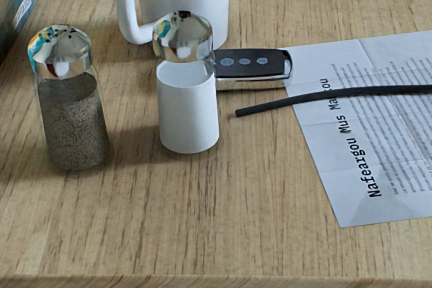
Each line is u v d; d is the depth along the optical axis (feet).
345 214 1.367
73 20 1.917
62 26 1.343
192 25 1.342
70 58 1.312
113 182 1.453
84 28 1.887
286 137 1.539
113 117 1.608
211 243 1.325
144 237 1.341
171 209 1.392
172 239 1.335
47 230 1.363
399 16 1.877
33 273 1.288
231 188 1.429
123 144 1.539
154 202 1.407
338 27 1.850
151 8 1.705
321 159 1.482
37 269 1.294
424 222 1.348
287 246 1.314
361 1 1.940
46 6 1.974
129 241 1.335
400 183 1.424
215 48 1.782
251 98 1.643
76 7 1.966
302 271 1.271
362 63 1.728
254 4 1.949
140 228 1.358
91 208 1.401
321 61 1.740
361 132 1.541
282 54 1.695
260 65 1.666
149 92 1.673
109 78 1.719
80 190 1.439
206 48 1.360
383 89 1.627
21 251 1.327
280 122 1.576
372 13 1.893
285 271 1.272
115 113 1.619
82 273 1.284
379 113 1.586
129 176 1.465
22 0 1.881
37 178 1.469
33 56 1.321
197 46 1.342
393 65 1.717
